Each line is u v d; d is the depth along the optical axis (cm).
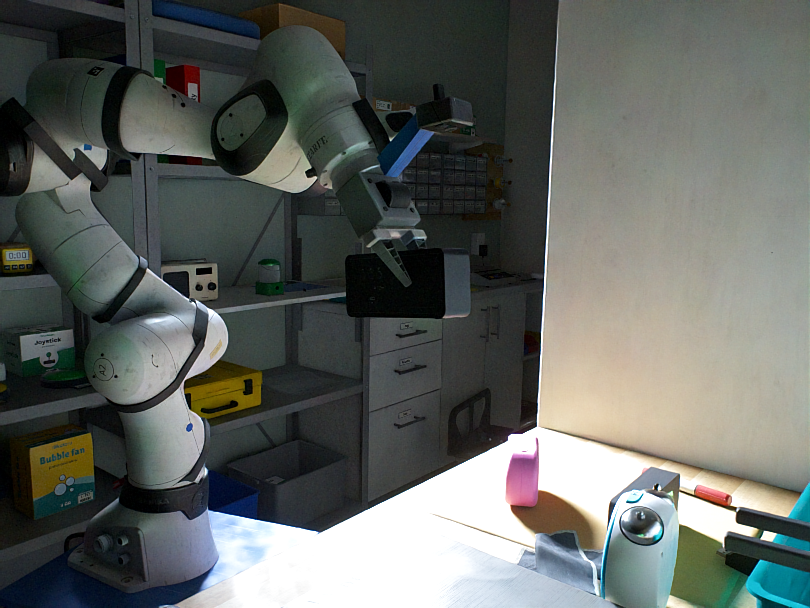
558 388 129.5
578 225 123.5
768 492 105.1
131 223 232.5
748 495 103.9
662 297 115.5
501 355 348.2
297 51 74.9
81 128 87.5
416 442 301.1
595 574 79.1
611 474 110.6
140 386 91.9
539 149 388.8
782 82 101.2
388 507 97.3
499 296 340.3
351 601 66.6
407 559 74.5
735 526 93.6
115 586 100.3
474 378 331.2
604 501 100.5
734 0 104.0
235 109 76.2
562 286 126.7
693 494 103.0
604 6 116.3
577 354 126.3
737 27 104.1
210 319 107.4
